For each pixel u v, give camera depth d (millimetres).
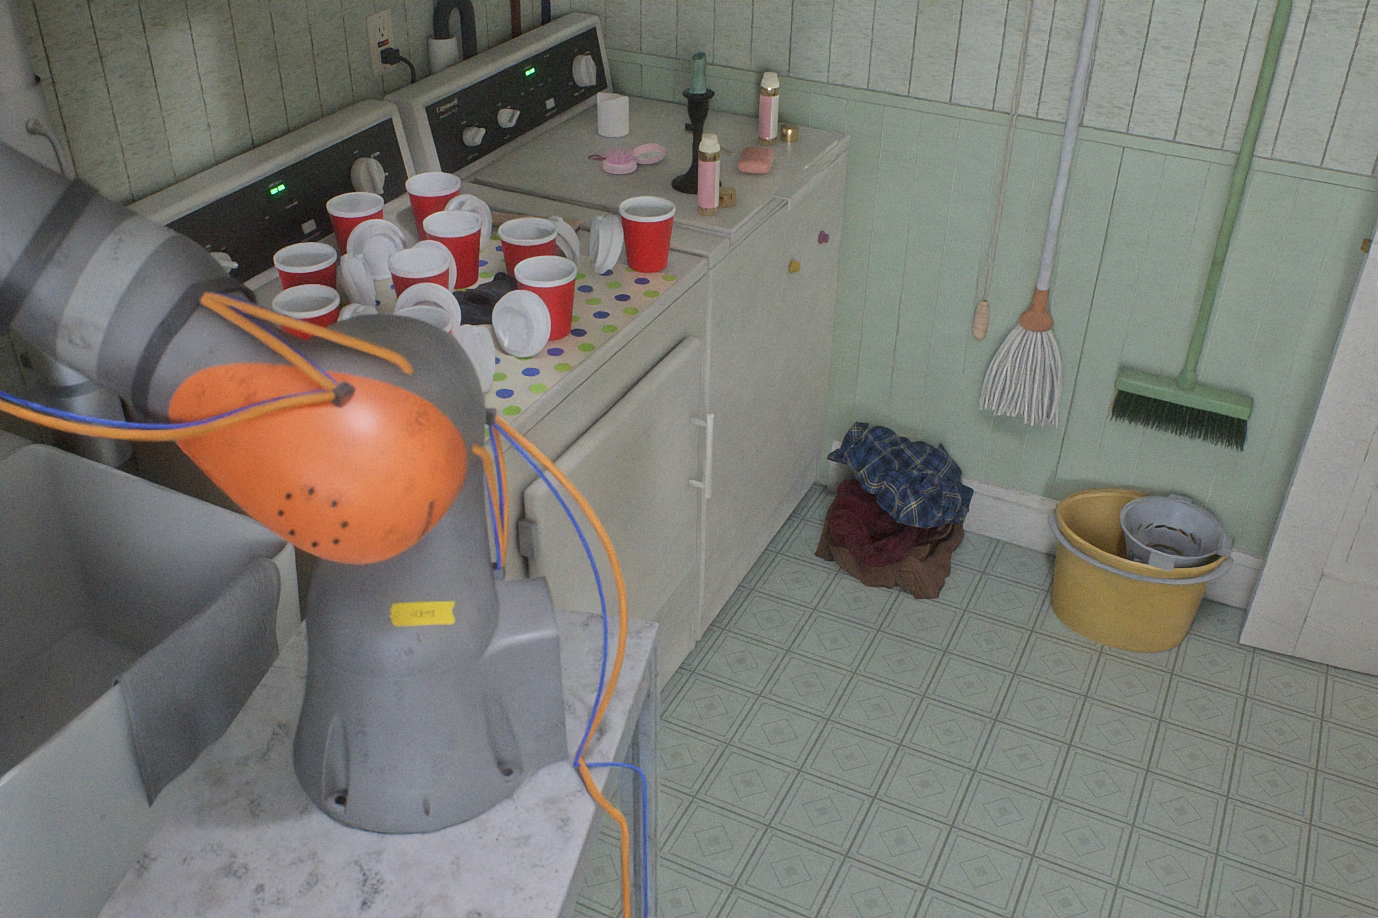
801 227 2558
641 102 2836
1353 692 2617
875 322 2909
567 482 1124
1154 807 2355
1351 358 2324
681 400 2133
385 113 2263
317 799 1161
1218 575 2574
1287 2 2149
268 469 925
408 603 1081
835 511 2834
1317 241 2393
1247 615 2688
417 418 961
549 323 1825
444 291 1853
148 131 1942
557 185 2383
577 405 1866
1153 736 2506
